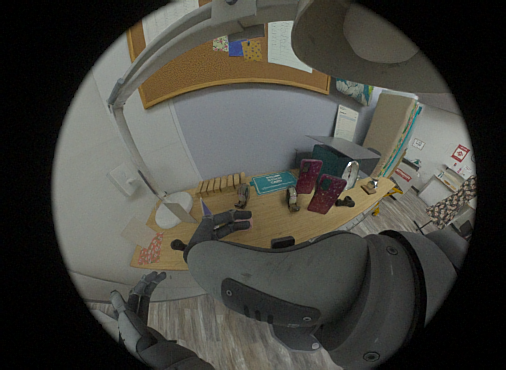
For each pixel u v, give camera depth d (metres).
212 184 0.397
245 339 0.307
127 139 0.103
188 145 0.313
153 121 0.197
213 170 0.424
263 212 0.329
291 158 0.499
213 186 0.395
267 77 0.219
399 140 0.258
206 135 0.314
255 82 0.224
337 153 0.299
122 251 0.131
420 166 1.029
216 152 0.373
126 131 0.093
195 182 0.432
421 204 0.990
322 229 0.268
